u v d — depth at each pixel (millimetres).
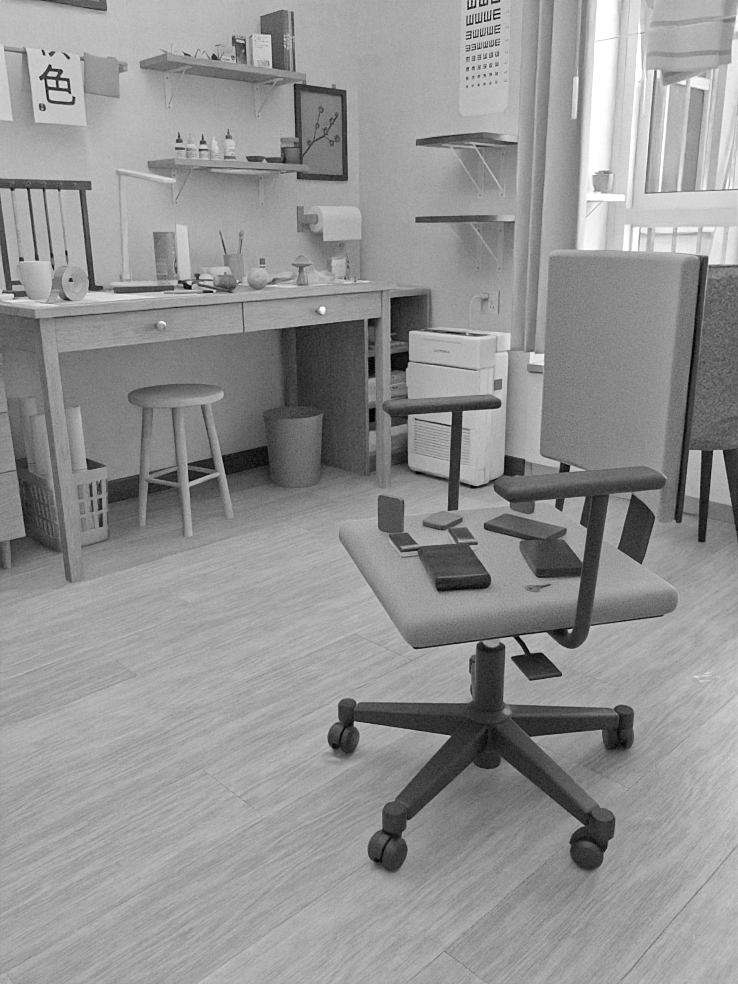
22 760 1556
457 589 1214
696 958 1115
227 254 3113
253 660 1910
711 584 2283
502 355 3077
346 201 3524
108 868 1288
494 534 1435
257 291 2586
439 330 3180
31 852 1323
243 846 1332
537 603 1175
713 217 3008
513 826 1369
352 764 1534
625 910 1196
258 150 3174
